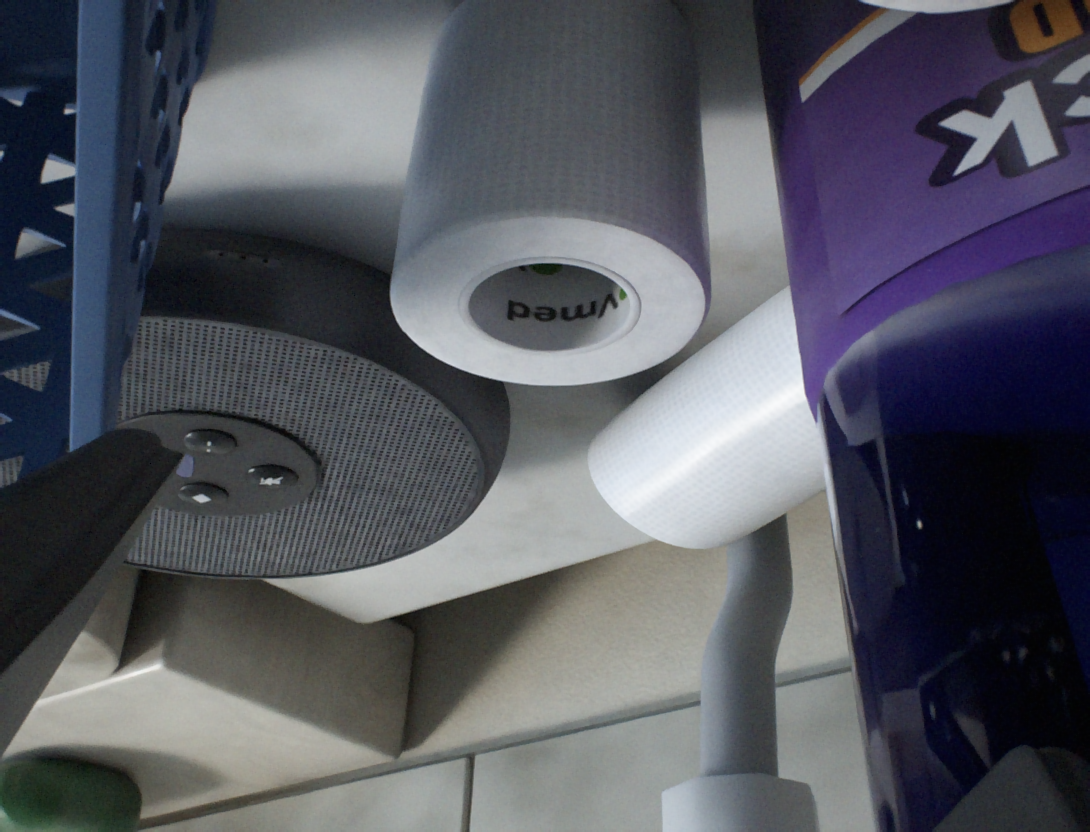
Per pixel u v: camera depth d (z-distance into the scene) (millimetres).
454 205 200
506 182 199
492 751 452
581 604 480
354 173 282
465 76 223
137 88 135
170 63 185
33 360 220
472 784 451
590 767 426
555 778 431
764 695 345
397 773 470
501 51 223
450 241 198
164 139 208
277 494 326
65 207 292
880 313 157
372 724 473
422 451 311
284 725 454
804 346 174
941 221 155
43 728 460
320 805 481
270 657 451
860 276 162
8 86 258
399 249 208
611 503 322
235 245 283
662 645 449
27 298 228
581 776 426
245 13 250
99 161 136
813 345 169
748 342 290
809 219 180
